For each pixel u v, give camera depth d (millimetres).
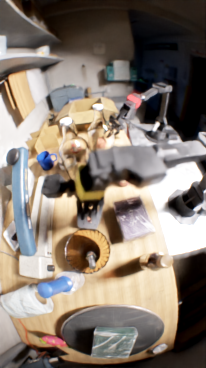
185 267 917
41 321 204
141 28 884
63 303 277
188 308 449
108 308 241
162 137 837
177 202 535
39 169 651
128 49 913
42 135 725
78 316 222
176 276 883
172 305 235
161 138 844
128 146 183
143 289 299
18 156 301
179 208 514
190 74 1459
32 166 674
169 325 167
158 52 1907
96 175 165
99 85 1399
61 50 832
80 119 696
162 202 576
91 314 228
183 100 2160
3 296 186
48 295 148
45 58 445
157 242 390
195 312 335
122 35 678
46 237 380
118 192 526
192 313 324
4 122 502
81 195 200
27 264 283
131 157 172
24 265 280
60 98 1071
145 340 119
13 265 348
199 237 444
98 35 682
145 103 1820
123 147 182
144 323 187
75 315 225
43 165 603
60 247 404
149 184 178
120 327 189
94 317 221
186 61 1227
